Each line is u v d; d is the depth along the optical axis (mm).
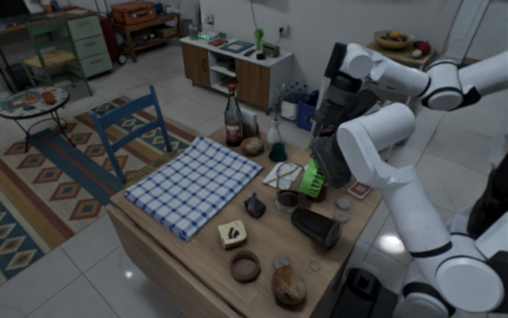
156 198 1088
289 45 2861
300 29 2708
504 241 417
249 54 2796
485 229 702
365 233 1876
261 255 919
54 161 2458
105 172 2346
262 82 2767
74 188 2207
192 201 1082
